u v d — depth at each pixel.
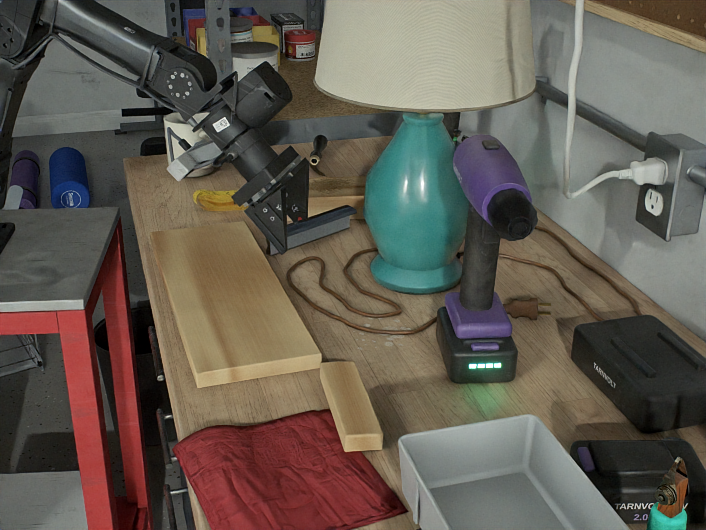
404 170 1.152
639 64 1.180
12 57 1.265
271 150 1.280
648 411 0.926
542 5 1.407
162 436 1.635
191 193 1.536
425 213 1.151
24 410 2.545
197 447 0.887
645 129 1.184
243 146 1.258
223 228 1.357
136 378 1.775
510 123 1.559
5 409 2.548
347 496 0.842
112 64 4.723
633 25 1.125
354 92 1.056
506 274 1.269
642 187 1.124
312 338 1.072
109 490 1.478
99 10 1.248
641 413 0.933
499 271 1.278
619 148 1.247
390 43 1.020
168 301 1.191
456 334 1.010
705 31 1.010
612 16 1.167
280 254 1.323
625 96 1.219
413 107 1.031
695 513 0.812
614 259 1.291
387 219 1.169
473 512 0.698
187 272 1.225
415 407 0.980
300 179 1.329
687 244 1.126
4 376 2.647
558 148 1.409
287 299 1.158
